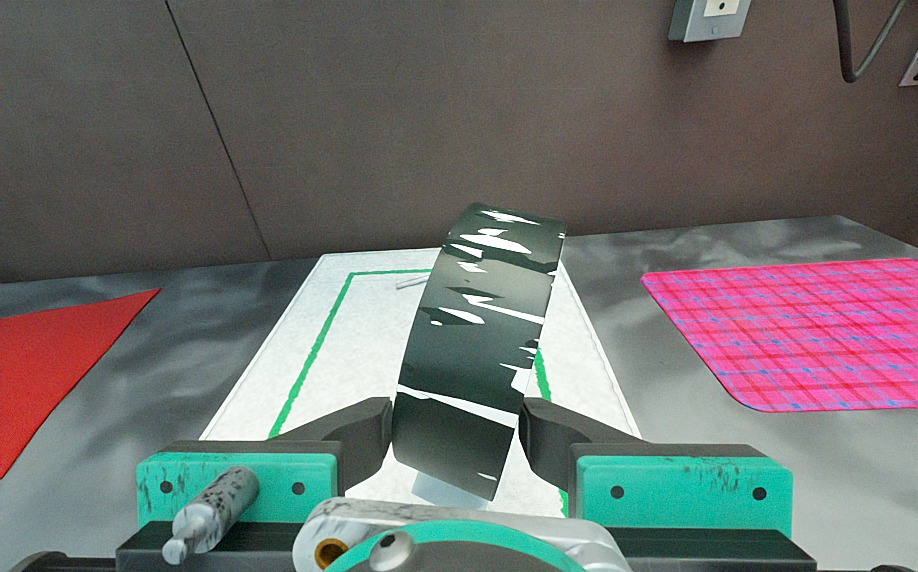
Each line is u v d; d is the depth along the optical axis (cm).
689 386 30.8
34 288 55.8
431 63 43.9
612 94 46.1
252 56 43.2
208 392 34.9
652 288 42.4
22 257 57.8
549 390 31.4
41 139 48.0
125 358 40.1
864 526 21.5
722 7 38.0
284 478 7.6
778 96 46.6
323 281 49.8
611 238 53.6
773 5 41.3
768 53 43.9
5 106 45.8
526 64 44.1
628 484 7.4
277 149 49.2
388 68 44.1
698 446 8.2
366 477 12.6
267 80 44.6
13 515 26.4
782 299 38.8
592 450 8.1
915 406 27.4
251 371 36.4
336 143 48.9
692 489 7.4
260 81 44.7
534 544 5.1
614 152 50.1
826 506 22.6
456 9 41.0
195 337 42.2
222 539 7.2
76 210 53.6
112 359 40.2
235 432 30.5
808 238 48.9
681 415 28.6
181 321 45.1
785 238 49.4
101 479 28.2
